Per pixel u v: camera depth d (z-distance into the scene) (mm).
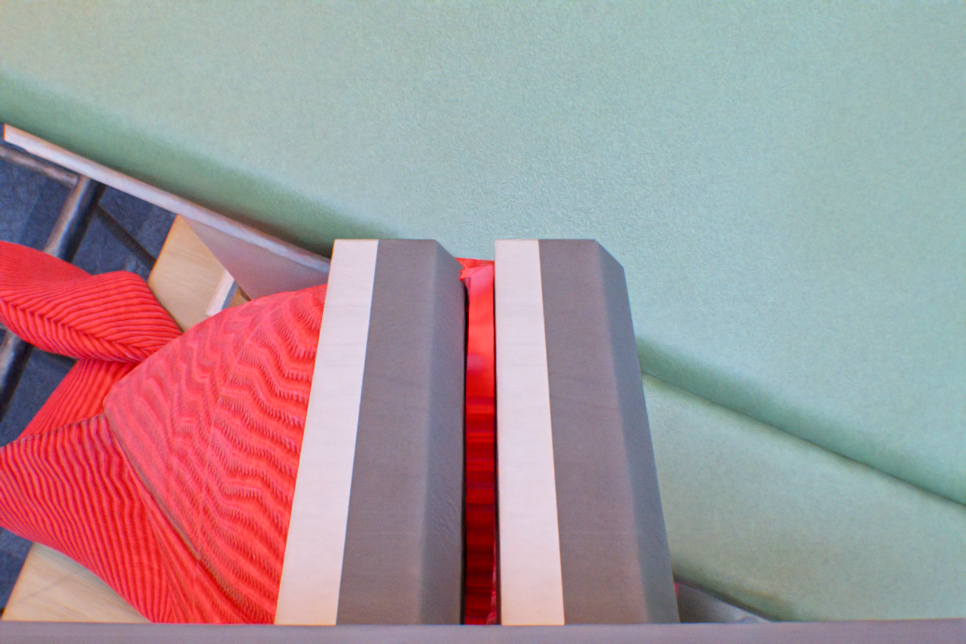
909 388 209
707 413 212
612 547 103
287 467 158
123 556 374
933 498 210
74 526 380
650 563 102
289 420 158
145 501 206
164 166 217
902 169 213
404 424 115
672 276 212
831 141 213
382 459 111
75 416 415
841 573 208
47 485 376
